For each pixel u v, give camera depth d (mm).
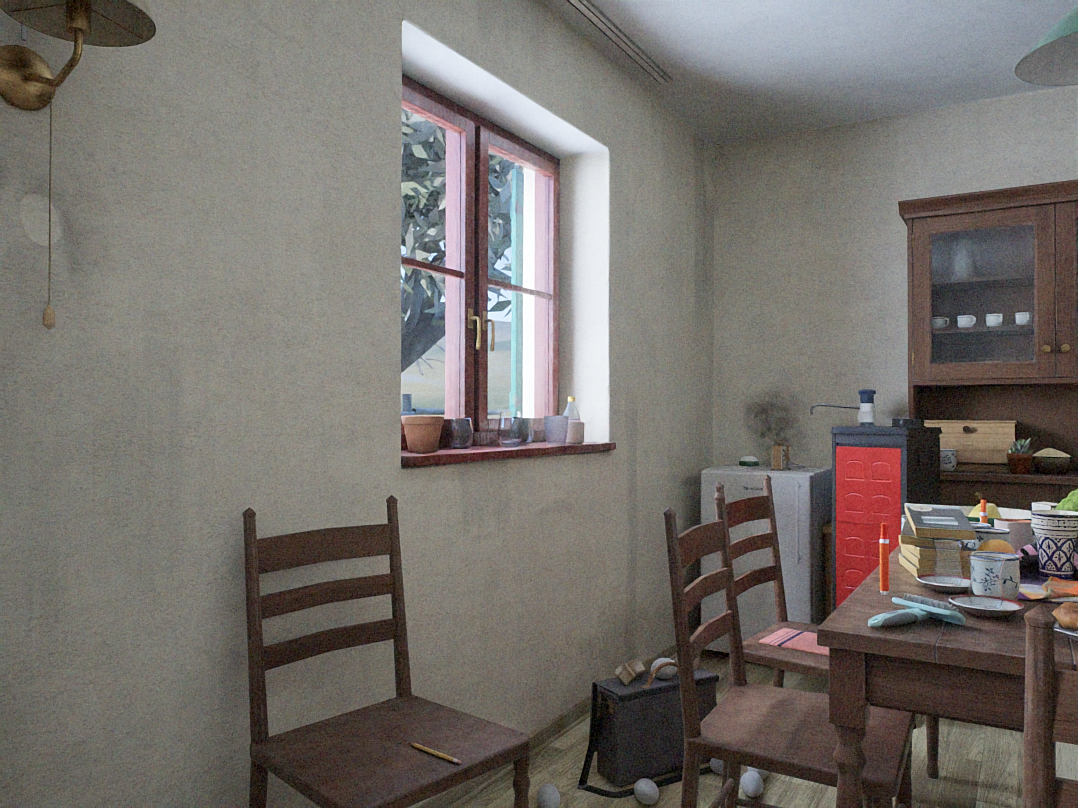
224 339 1621
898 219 3695
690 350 3858
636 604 3321
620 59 3130
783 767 1503
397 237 2067
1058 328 3145
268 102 1717
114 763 1422
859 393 3584
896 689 1268
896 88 3404
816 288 3877
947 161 3593
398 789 1379
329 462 1864
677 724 2462
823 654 2156
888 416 3707
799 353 3915
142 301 1472
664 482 3580
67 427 1357
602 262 3132
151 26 1267
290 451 1766
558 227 3170
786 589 3424
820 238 3871
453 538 2264
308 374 1809
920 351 3397
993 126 3501
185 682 1543
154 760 1487
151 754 1482
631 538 3279
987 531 1756
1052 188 3128
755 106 3609
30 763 1302
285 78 1757
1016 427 3425
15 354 1288
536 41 2655
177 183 1532
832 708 1302
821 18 2798
